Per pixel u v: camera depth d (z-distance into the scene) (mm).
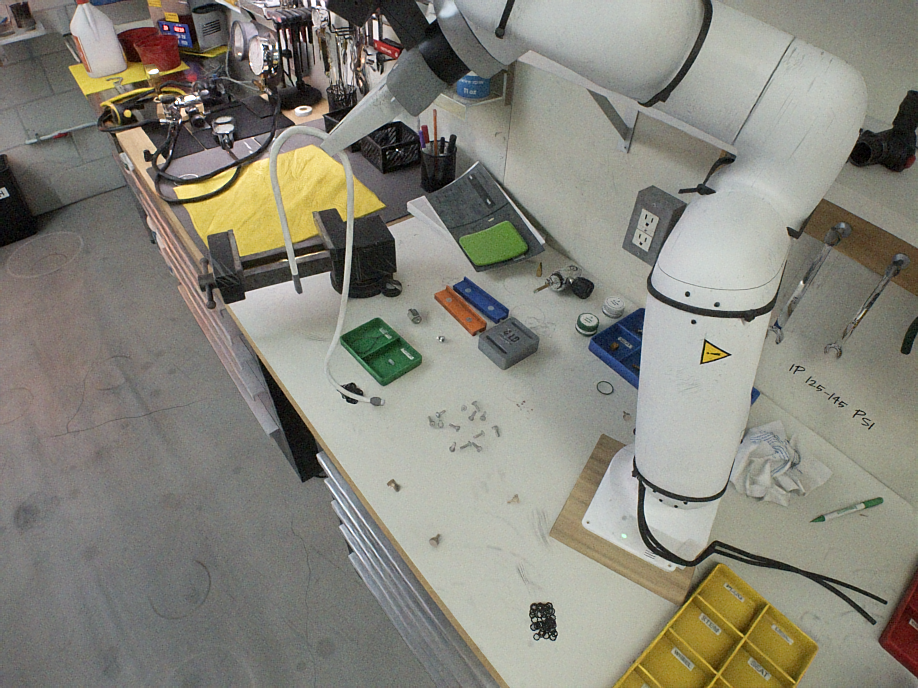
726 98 319
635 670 564
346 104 1512
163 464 1745
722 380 339
